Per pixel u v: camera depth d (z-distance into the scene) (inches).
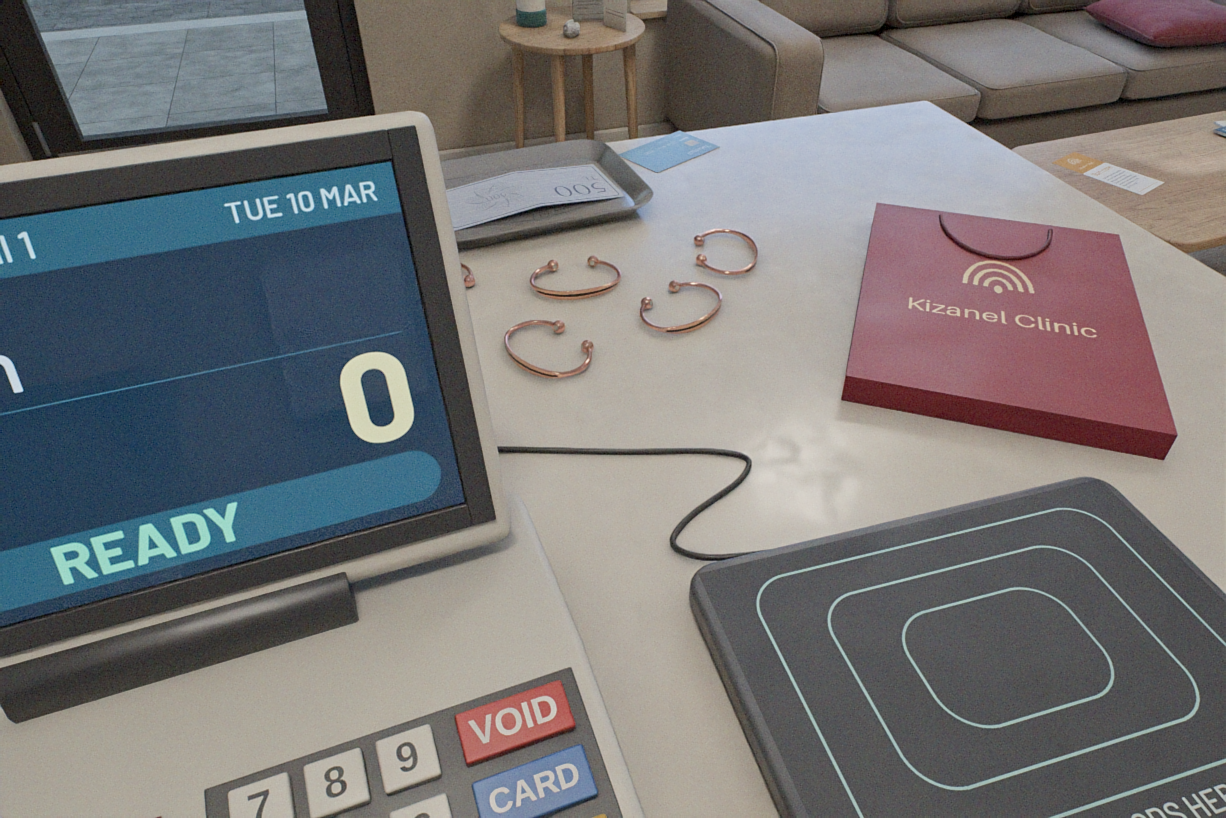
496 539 13.71
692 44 98.82
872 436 19.41
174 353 11.31
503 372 21.29
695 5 96.45
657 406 20.25
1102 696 13.55
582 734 11.93
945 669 13.94
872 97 88.96
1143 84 97.15
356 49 102.46
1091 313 21.95
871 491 18.05
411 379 12.46
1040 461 18.76
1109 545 15.99
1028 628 14.55
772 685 13.71
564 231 27.01
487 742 11.57
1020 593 15.13
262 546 12.37
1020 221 25.88
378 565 13.10
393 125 11.56
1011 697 13.54
